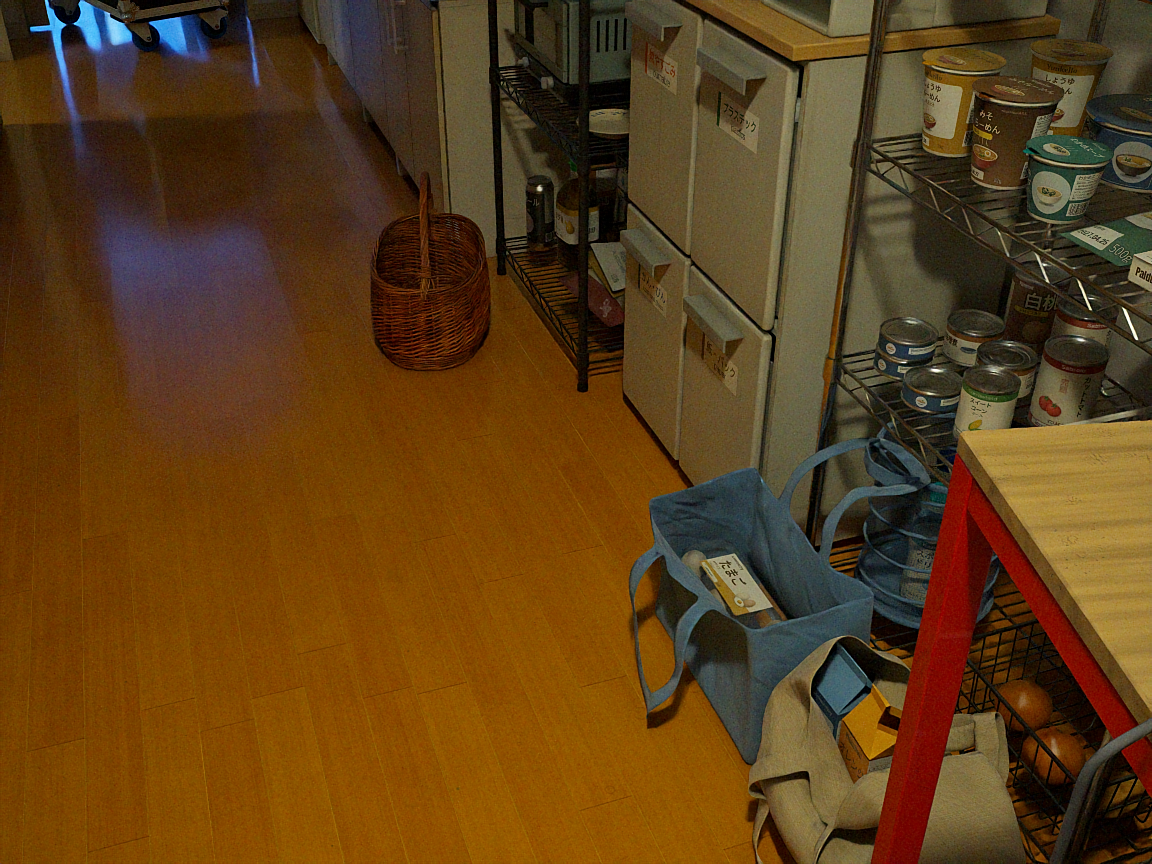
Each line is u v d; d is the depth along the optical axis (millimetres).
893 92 1590
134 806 1578
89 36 4723
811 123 1572
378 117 3530
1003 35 1598
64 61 4434
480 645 1836
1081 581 627
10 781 1612
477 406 2418
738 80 1600
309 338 2655
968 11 1577
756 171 1672
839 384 1671
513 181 2928
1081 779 544
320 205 3292
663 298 2087
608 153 2216
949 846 1301
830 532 1598
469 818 1564
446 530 2077
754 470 1818
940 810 1319
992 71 1389
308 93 4126
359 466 2239
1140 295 1601
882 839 941
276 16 4970
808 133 1578
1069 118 1472
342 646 1833
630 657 1816
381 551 2027
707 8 1710
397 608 1907
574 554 2023
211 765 1636
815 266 1695
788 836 1427
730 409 1904
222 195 3350
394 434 2331
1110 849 1528
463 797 1593
